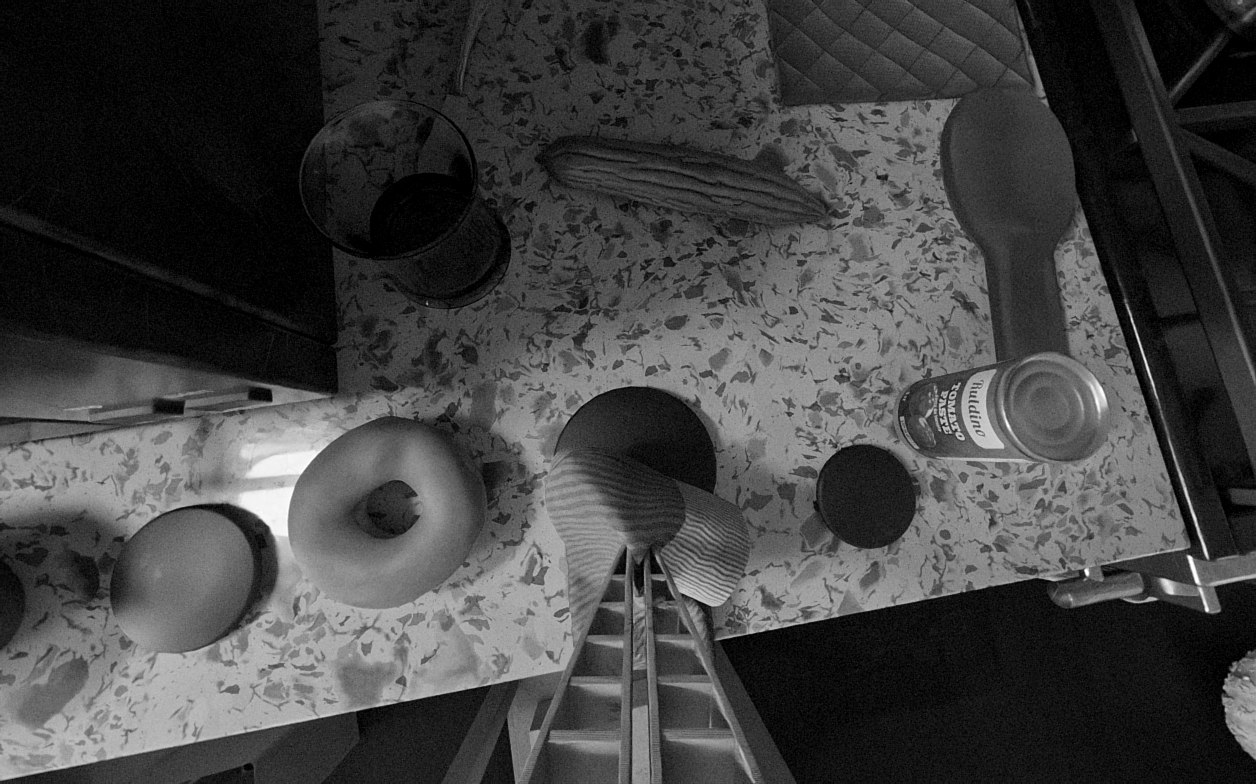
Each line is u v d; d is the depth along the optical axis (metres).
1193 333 0.326
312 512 0.229
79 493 0.260
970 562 0.281
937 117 0.329
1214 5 0.311
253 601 0.250
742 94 0.323
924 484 0.287
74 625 0.250
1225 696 1.131
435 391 0.280
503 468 0.275
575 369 0.286
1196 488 0.292
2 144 0.121
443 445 0.244
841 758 1.094
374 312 0.285
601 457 0.206
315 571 0.227
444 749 1.052
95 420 0.212
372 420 0.249
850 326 0.301
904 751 1.103
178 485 0.264
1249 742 1.065
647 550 0.172
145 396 0.197
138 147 0.160
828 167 0.318
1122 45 0.315
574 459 0.204
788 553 0.276
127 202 0.153
